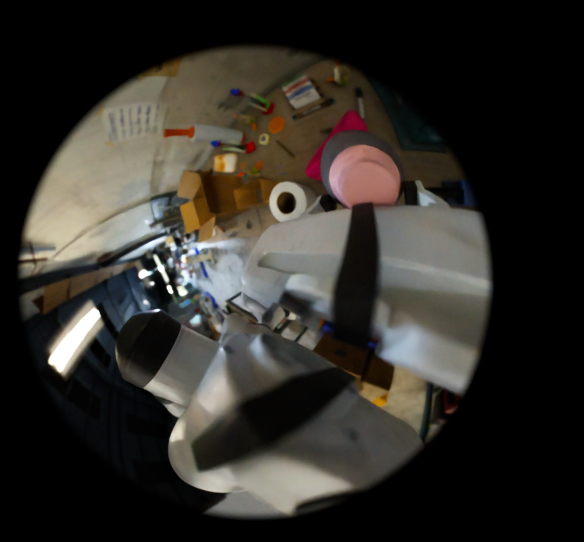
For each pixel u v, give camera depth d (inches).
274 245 3.92
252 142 14.48
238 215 28.96
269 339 2.75
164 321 3.99
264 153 14.93
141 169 15.38
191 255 174.41
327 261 2.25
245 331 17.73
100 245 36.53
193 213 28.30
